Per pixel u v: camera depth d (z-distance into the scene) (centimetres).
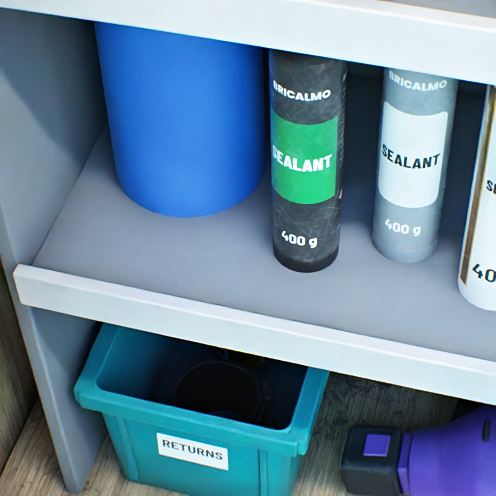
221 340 90.3
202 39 84.8
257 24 66.8
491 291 89.1
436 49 64.6
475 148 102.7
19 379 123.1
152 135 91.8
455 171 100.9
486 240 85.5
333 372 128.7
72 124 98.3
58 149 96.3
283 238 91.8
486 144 79.9
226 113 91.0
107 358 110.0
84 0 69.1
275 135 84.6
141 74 87.4
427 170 86.6
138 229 97.4
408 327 89.9
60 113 95.2
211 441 108.4
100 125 105.0
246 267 94.3
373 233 95.1
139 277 93.9
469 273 89.3
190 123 90.4
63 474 116.8
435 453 111.5
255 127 95.3
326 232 90.8
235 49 87.3
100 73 102.4
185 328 90.4
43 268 94.8
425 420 124.2
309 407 105.5
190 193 96.0
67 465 115.1
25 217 92.2
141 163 94.8
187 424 105.4
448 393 87.2
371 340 86.4
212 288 93.0
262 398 116.1
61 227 97.8
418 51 65.0
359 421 124.3
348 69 109.6
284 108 81.7
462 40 63.6
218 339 90.3
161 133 91.3
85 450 118.1
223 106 90.3
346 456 115.1
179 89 87.8
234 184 97.1
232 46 86.8
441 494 111.2
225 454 109.4
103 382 109.9
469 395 86.6
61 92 94.6
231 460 110.1
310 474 120.2
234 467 111.1
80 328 109.9
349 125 105.0
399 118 83.4
